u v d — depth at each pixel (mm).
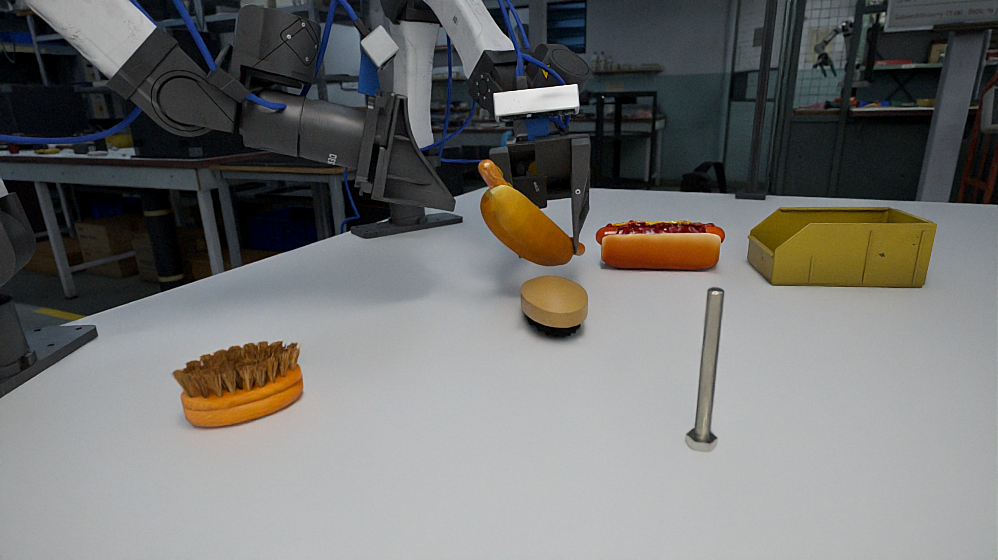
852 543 285
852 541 286
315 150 526
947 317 562
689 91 6221
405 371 480
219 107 474
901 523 297
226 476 350
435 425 399
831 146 3622
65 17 426
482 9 766
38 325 2825
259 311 630
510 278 722
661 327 557
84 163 2734
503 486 334
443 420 405
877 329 539
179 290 710
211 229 2551
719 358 488
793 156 3726
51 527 311
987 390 425
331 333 564
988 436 369
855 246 640
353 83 6550
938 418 391
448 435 387
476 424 399
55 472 358
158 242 3077
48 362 505
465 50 759
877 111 3275
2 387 455
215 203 3926
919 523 297
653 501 318
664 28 6144
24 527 312
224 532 304
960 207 1075
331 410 422
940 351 490
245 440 387
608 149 6770
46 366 502
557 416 406
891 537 288
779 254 655
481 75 724
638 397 429
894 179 3533
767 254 672
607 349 512
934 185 2444
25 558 290
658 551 283
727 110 6033
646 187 5554
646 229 731
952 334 523
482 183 7236
